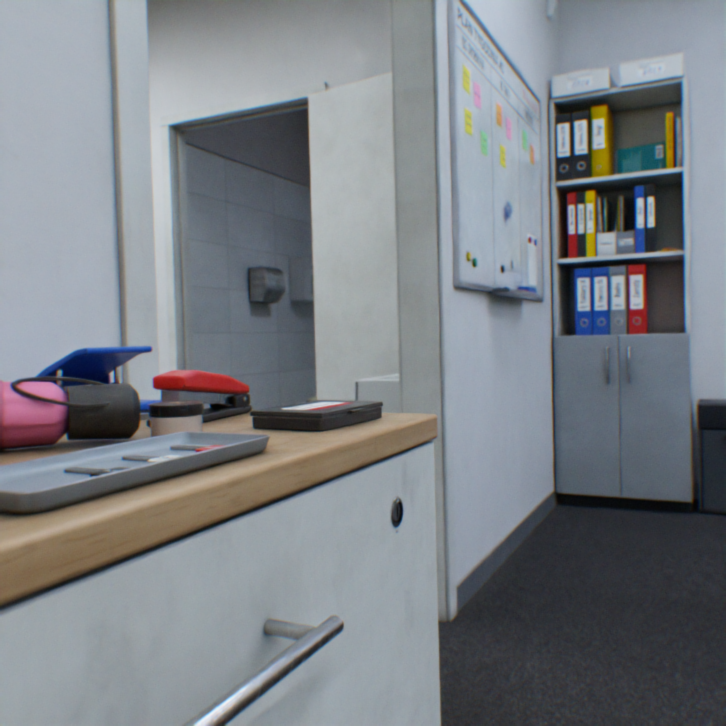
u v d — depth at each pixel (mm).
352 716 557
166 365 4203
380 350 3459
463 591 2217
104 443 567
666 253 3255
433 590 718
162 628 368
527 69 3084
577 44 3703
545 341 3354
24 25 831
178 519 374
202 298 4705
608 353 3307
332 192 3589
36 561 296
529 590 2335
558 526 3104
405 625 653
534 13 3217
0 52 803
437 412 2077
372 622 591
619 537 2912
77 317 896
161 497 365
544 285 3347
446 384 2079
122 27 951
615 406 3343
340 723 539
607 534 2960
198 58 4014
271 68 3810
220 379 727
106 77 943
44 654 303
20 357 822
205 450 434
